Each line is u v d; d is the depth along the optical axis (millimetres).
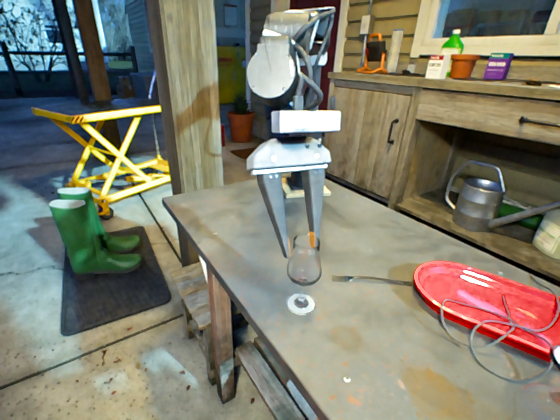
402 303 488
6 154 3014
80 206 1232
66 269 1430
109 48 43727
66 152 3128
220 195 848
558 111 1044
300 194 844
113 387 942
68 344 1076
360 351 405
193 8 751
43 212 1951
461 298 495
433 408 341
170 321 1182
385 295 504
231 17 6340
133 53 7950
